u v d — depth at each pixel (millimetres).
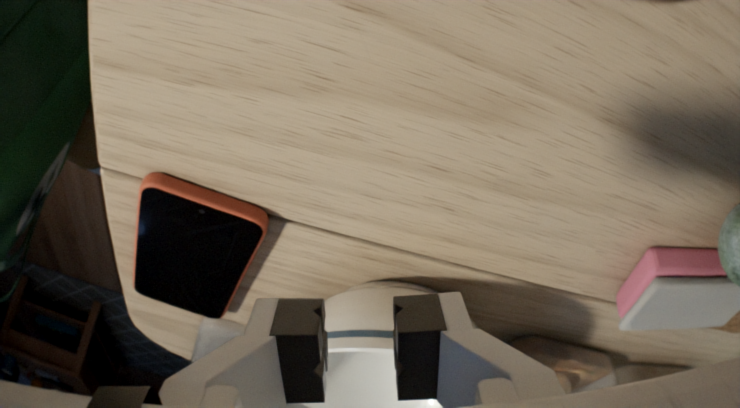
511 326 351
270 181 249
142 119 221
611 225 250
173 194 248
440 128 211
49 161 444
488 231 264
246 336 95
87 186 1552
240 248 282
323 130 218
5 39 373
